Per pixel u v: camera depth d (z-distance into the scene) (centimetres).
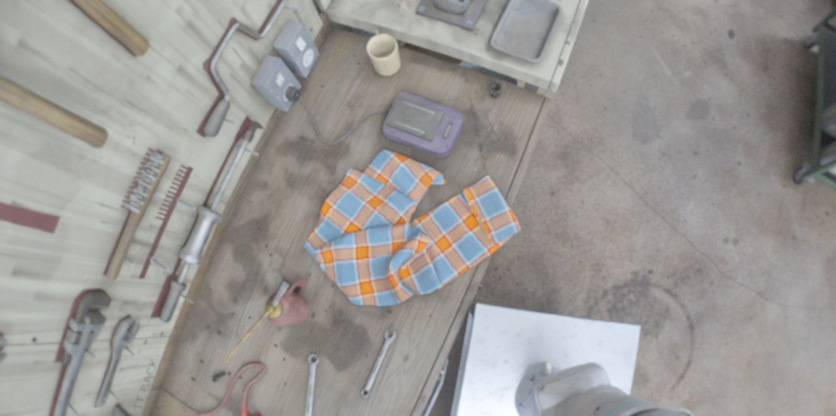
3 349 55.1
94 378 80.4
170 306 95.8
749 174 192.5
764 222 186.7
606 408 46.3
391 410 103.0
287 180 118.3
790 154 191.6
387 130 112.7
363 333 107.7
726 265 185.3
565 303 191.2
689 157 198.1
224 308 112.8
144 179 78.9
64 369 70.8
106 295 75.6
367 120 119.4
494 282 196.6
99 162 66.3
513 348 101.1
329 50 125.5
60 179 59.3
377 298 108.7
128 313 86.7
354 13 118.2
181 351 111.5
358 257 109.0
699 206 192.7
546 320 101.6
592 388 54.0
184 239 98.8
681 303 184.6
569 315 189.9
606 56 213.5
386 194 111.9
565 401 57.6
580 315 189.3
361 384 105.1
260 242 115.5
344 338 107.9
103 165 67.5
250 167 117.5
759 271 182.3
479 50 111.6
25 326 59.2
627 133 204.0
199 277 112.6
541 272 195.2
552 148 206.5
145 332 94.7
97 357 80.0
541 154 206.4
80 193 64.4
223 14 81.0
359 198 112.2
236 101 98.1
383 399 103.8
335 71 123.7
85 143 61.9
